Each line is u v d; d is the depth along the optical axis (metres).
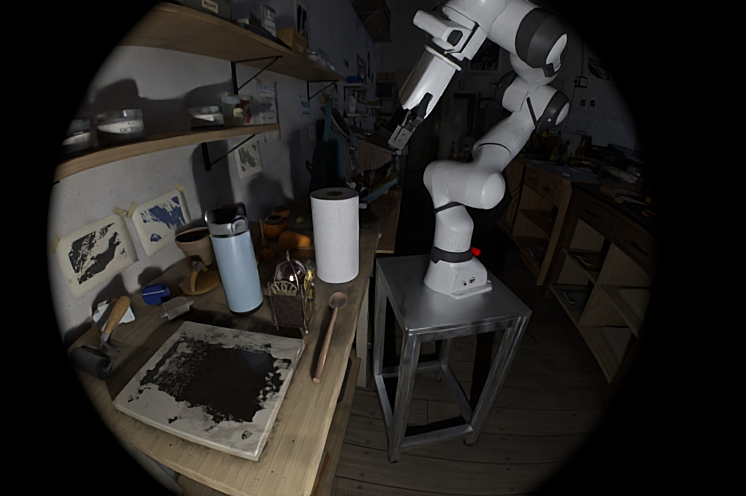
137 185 0.683
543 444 1.030
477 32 0.368
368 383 1.391
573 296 1.791
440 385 1.366
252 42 0.755
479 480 0.937
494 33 0.410
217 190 1.027
